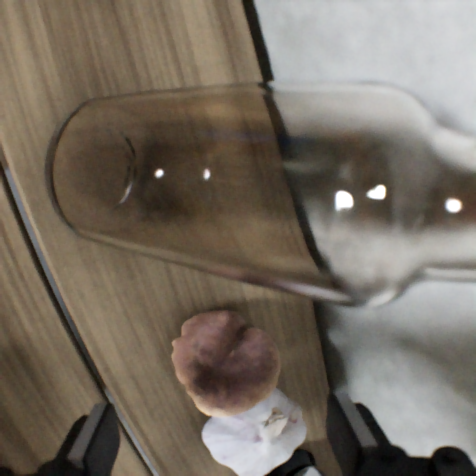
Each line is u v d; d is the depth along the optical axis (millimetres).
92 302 180
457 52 127
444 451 97
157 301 199
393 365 233
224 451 197
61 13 149
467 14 116
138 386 200
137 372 199
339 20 165
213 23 188
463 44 123
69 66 156
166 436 215
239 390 183
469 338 174
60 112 158
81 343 609
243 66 202
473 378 179
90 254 176
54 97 155
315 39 183
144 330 197
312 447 291
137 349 197
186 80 187
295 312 252
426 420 222
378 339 236
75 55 156
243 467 196
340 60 176
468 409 188
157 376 206
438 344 194
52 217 164
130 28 167
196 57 187
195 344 193
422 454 237
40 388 172
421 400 220
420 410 224
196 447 228
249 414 203
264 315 239
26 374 168
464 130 139
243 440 195
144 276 193
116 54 166
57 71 154
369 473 96
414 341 209
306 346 264
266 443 187
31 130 153
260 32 213
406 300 203
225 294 221
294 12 185
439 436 216
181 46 182
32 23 143
